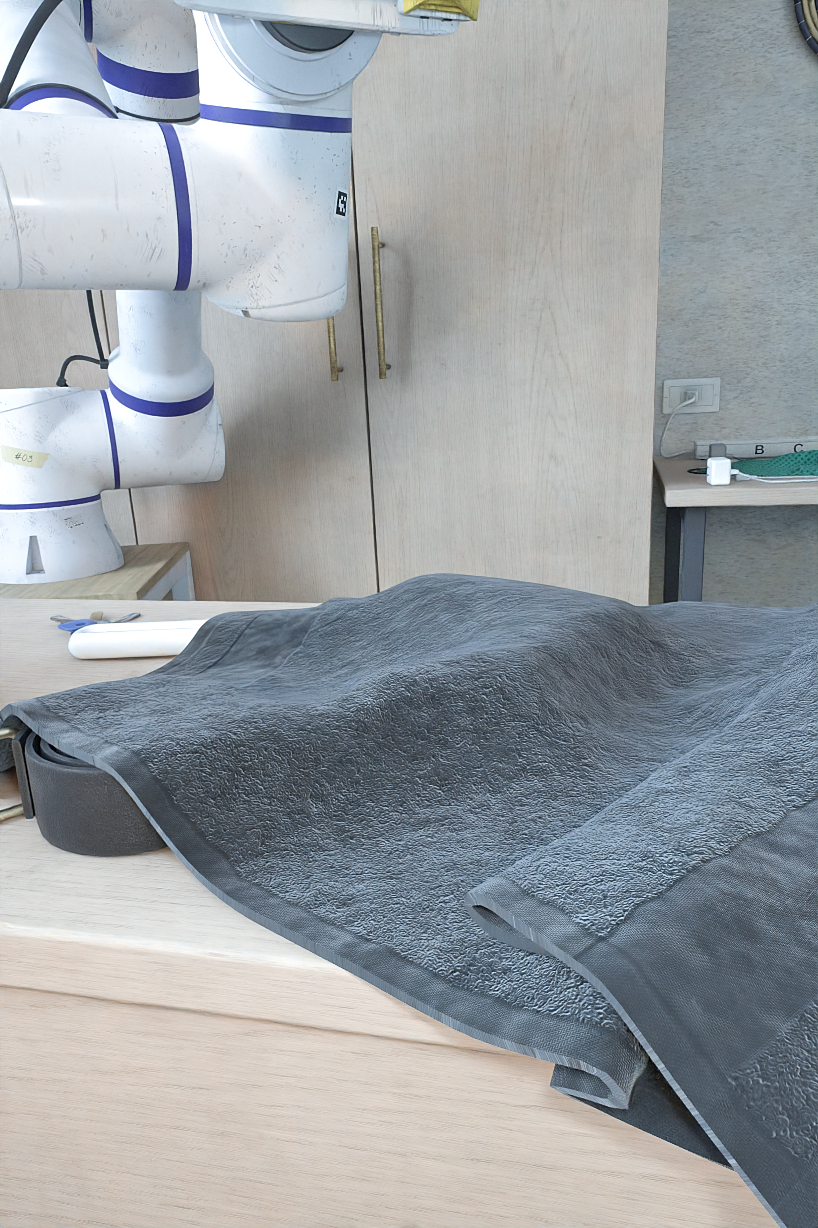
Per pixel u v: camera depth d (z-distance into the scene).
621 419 1.336
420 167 1.304
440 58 1.257
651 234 1.255
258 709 0.330
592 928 0.214
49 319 1.514
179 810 0.283
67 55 0.602
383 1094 0.256
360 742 0.325
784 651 0.427
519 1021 0.211
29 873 0.295
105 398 1.279
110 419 1.264
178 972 0.253
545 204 1.277
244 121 0.517
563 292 1.305
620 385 1.322
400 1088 0.253
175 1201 0.289
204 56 0.516
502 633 0.419
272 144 0.521
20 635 0.598
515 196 1.284
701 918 0.214
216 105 0.521
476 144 1.277
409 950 0.238
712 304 1.781
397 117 1.292
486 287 1.329
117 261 0.523
